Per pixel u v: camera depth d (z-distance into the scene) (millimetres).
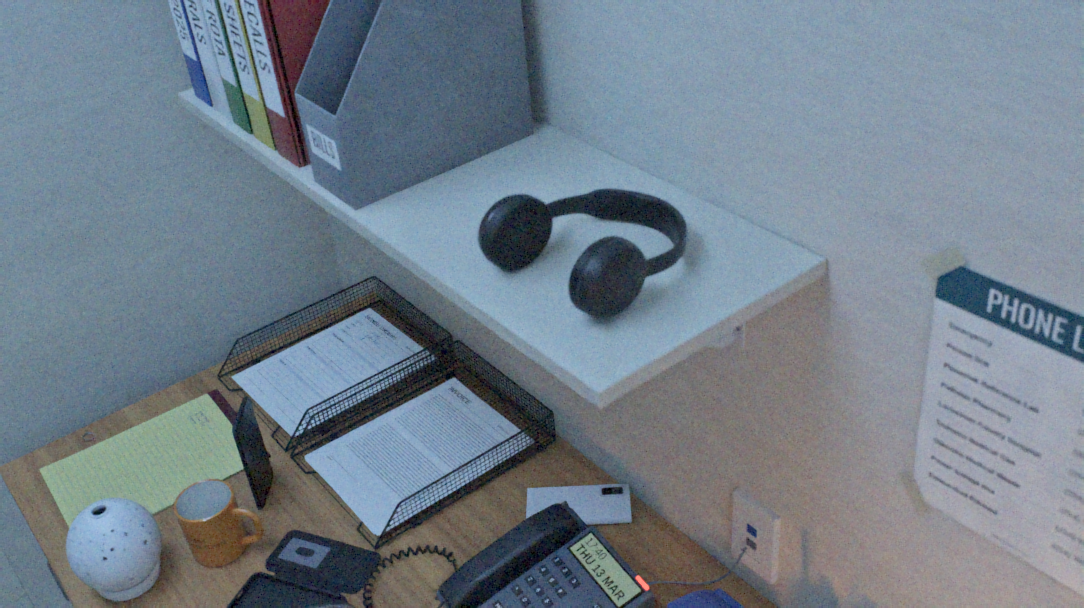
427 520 1553
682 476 1437
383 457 1655
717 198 1140
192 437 1739
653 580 1430
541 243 1076
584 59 1223
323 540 1533
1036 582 1008
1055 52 775
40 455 1742
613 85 1201
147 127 1792
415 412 1735
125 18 1697
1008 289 890
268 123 1319
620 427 1515
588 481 1589
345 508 1586
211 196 1916
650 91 1154
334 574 1481
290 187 2008
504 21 1218
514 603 1372
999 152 846
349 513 1571
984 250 897
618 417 1508
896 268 982
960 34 830
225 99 1405
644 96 1166
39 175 1716
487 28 1208
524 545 1397
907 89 890
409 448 1667
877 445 1104
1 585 1981
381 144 1185
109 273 1859
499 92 1256
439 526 1541
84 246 1811
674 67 1107
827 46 938
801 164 1022
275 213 2012
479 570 1390
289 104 1251
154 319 1949
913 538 1120
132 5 1695
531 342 977
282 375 1844
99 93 1720
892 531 1142
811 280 1046
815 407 1157
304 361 1870
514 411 1730
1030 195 841
